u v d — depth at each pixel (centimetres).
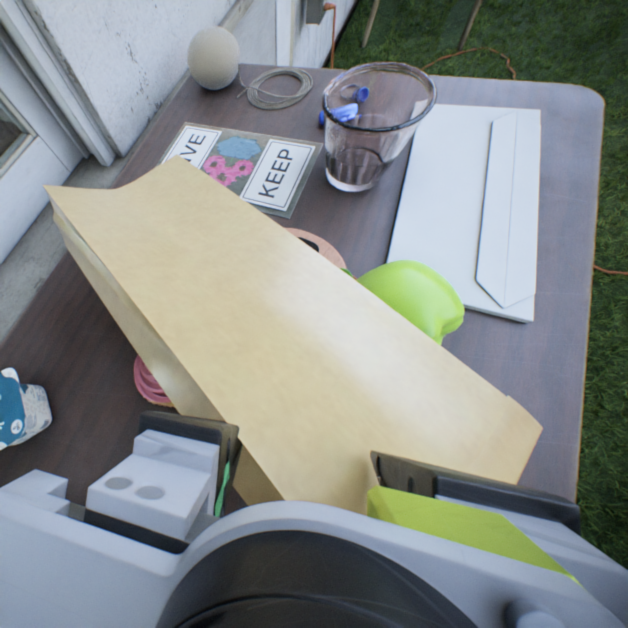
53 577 5.4
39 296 36.6
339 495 10.9
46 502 7.5
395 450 13.4
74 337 33.1
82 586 5.3
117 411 28.6
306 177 35.0
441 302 19.5
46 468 27.9
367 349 17.6
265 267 22.2
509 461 14.6
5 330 39.3
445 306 19.5
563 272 25.2
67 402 30.1
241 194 35.9
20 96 39.3
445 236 28.0
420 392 16.1
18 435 24.4
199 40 40.7
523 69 124.3
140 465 7.7
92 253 24.2
